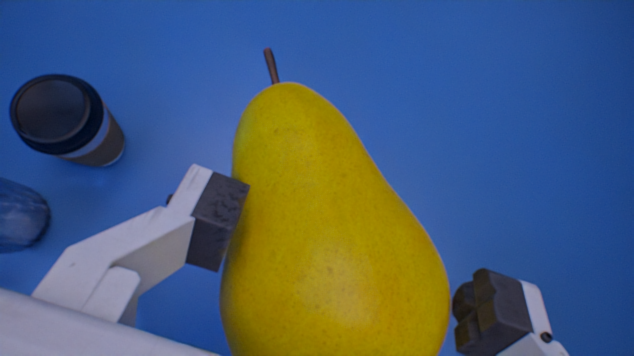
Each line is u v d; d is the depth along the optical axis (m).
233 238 0.117
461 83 0.483
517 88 0.489
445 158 0.464
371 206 0.110
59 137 0.319
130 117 0.436
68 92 0.329
